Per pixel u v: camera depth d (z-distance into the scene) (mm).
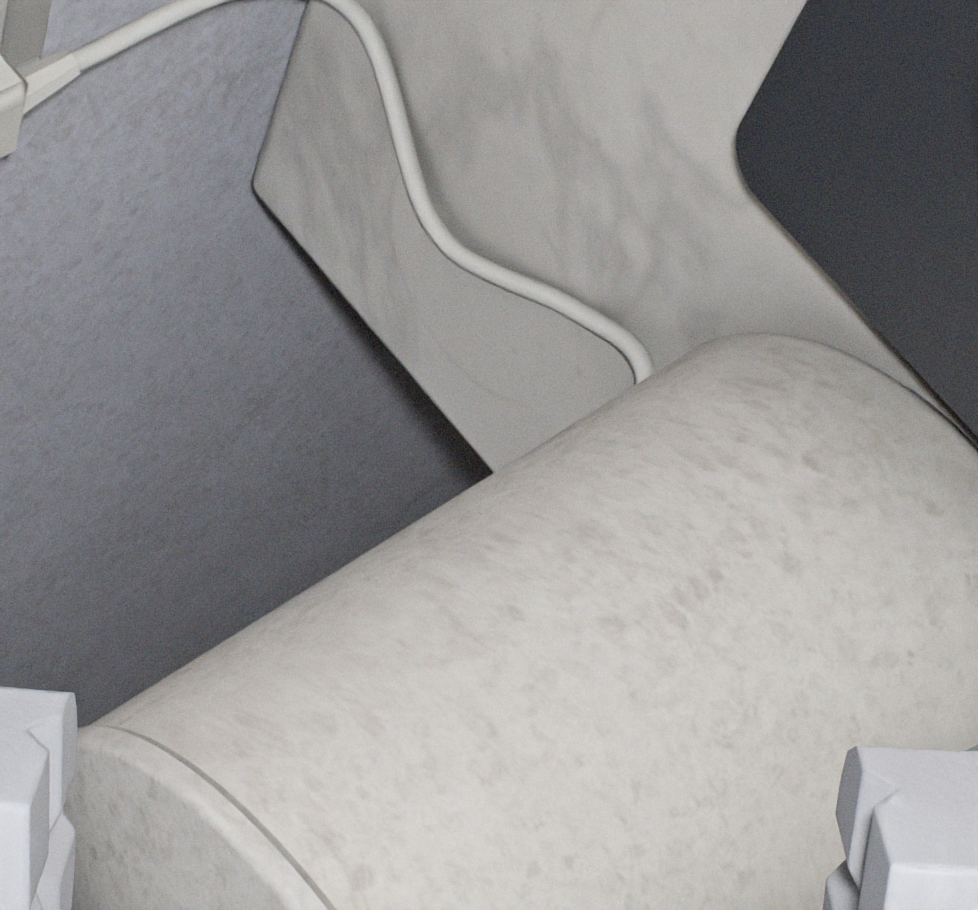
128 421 1008
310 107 806
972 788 148
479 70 728
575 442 637
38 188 804
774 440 619
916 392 650
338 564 1371
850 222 596
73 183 817
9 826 138
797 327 674
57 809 150
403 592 587
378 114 778
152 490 1089
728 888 566
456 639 570
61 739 149
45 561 1070
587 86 694
